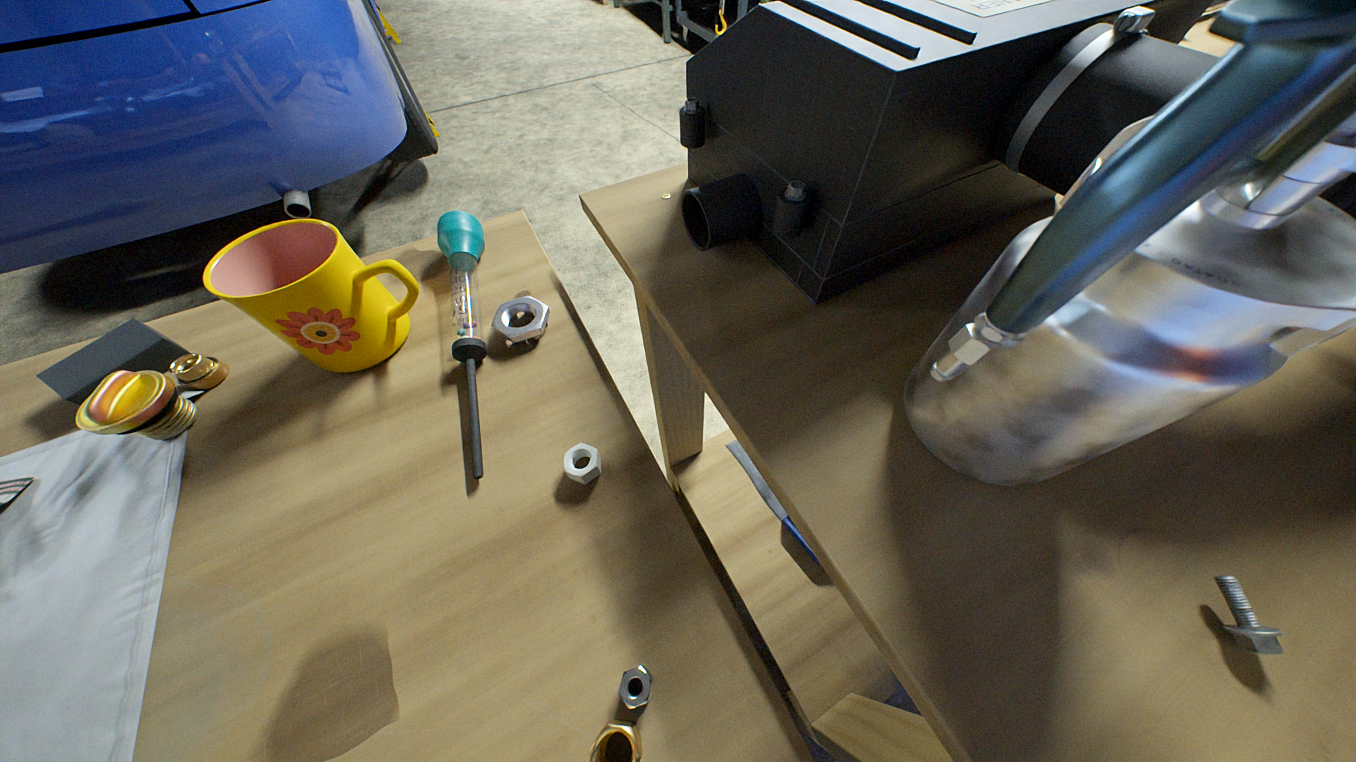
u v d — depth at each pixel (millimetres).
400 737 223
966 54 202
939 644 196
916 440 256
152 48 827
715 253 358
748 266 348
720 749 220
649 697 228
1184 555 218
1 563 274
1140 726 179
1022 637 198
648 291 332
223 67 896
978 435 211
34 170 845
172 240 1715
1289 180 118
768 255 350
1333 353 292
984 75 220
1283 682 187
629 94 2474
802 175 273
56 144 834
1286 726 179
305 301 294
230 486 303
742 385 280
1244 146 85
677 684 235
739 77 288
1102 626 200
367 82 1139
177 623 254
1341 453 250
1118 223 99
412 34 3079
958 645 196
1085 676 189
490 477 306
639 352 1366
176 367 342
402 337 372
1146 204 95
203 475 308
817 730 643
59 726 226
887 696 697
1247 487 238
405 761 218
